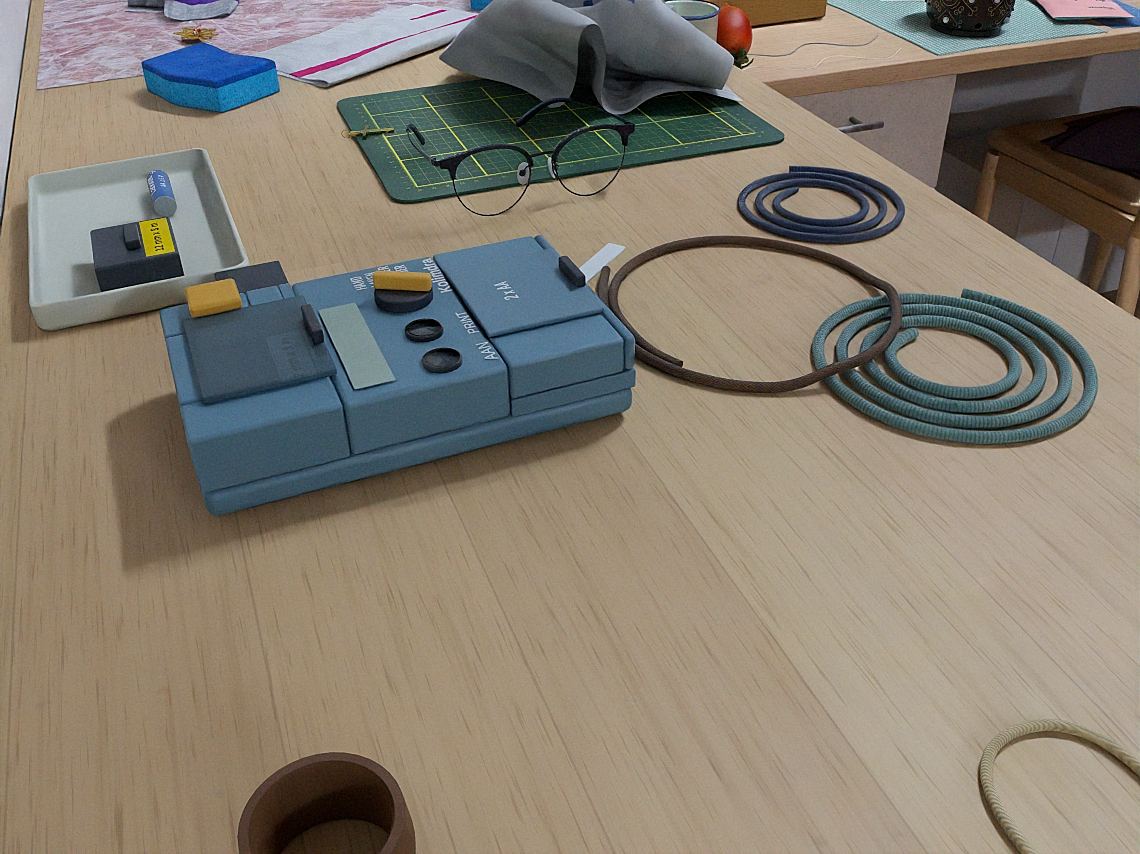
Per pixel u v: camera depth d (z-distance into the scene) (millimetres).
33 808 350
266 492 464
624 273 634
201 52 921
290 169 779
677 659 400
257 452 451
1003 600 422
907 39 1510
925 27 1557
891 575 434
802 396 537
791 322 595
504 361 484
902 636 408
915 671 394
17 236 697
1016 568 436
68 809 350
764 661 399
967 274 638
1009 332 575
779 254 661
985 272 640
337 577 437
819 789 354
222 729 376
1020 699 382
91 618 420
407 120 847
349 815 344
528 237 580
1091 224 1842
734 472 489
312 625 416
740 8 1536
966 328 581
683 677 393
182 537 458
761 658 400
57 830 344
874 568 438
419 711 382
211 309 507
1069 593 424
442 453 490
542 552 448
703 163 777
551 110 860
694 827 343
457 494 479
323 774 331
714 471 490
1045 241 2290
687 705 383
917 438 508
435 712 382
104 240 638
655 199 728
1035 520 460
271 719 380
